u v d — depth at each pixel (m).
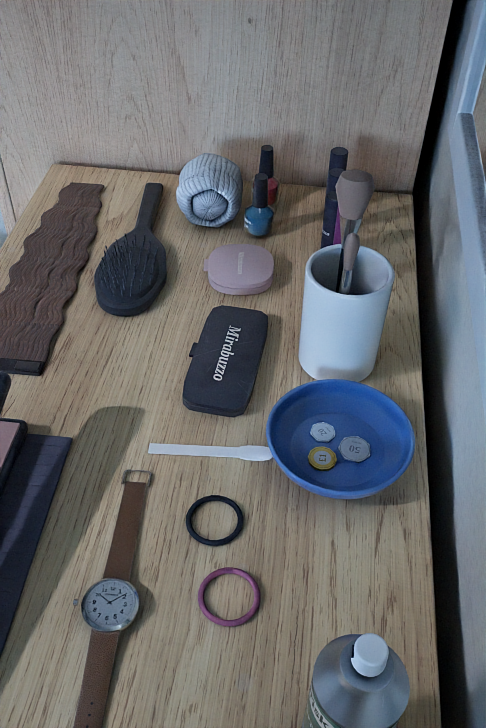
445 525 0.616
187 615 0.510
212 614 0.508
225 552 0.545
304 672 0.484
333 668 0.363
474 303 0.499
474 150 0.588
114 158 0.919
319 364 0.651
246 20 0.779
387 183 0.893
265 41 0.791
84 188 0.877
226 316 0.708
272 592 0.523
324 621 0.509
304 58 0.799
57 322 0.712
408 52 0.780
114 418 0.634
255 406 0.646
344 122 0.845
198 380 0.649
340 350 0.630
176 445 0.612
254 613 0.509
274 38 0.788
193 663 0.487
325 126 0.851
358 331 0.615
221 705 0.469
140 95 0.855
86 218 0.835
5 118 0.899
